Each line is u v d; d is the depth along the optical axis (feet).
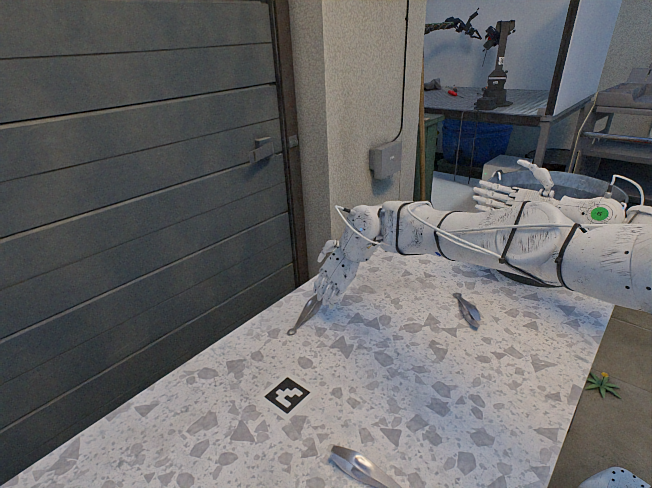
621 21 10.037
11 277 3.302
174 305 4.525
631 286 1.359
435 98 9.319
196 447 2.392
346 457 2.168
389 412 2.537
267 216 5.215
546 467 2.204
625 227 1.443
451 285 3.717
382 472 2.137
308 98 4.787
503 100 8.066
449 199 9.898
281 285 5.802
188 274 4.549
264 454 2.330
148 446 2.416
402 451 2.308
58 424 3.933
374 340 3.115
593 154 7.089
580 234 1.684
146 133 3.771
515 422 2.445
